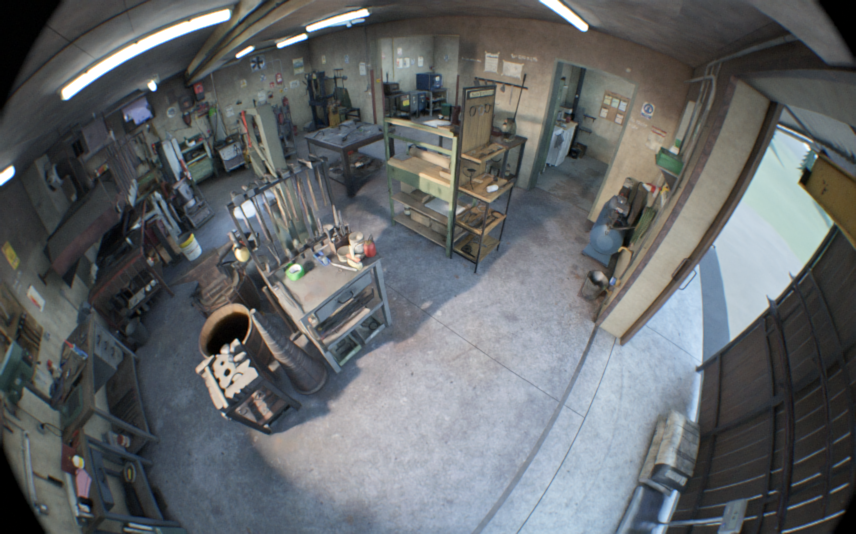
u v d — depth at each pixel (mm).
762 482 491
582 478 1494
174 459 1259
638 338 2321
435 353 2226
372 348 2230
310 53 5116
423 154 2389
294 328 2309
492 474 1570
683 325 2411
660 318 2488
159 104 2930
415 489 1491
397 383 2031
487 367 2149
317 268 1680
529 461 1622
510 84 3199
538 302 2622
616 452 1596
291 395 1880
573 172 4877
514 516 1350
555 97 3106
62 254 893
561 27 2234
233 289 1970
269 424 1676
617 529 1160
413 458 1643
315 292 1545
